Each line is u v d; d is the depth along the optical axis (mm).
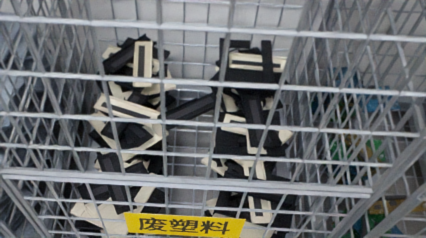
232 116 882
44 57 940
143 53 892
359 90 361
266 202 756
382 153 907
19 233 903
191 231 653
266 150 853
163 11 968
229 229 639
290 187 516
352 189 515
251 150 826
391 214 576
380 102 531
